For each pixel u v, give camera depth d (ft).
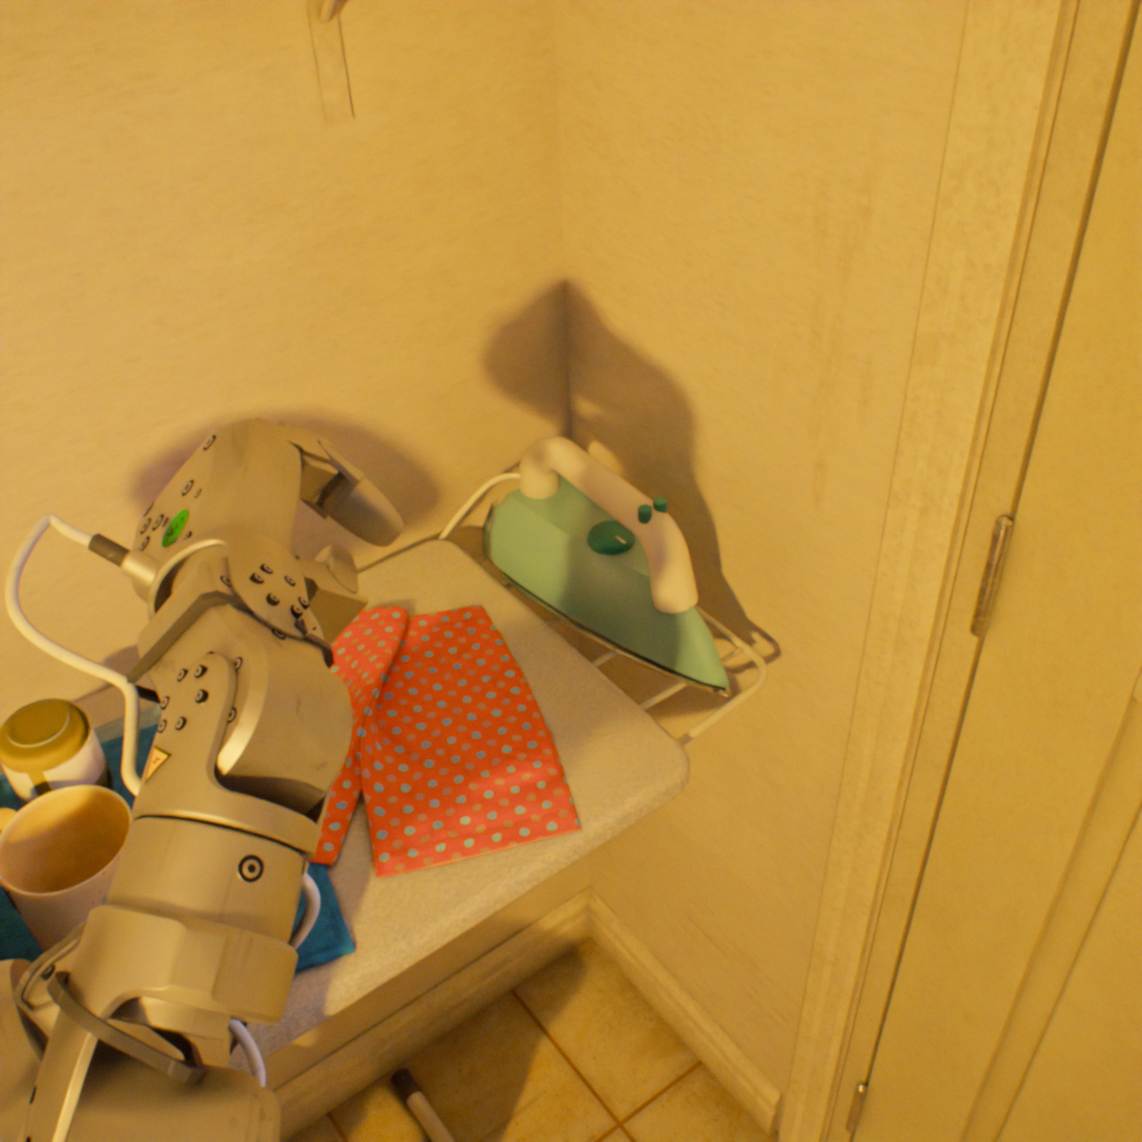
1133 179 2.106
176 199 2.868
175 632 1.339
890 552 2.958
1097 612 2.578
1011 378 2.498
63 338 2.871
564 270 3.724
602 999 5.671
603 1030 5.548
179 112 2.767
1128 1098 3.184
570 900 5.705
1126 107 2.061
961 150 2.306
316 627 1.471
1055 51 2.101
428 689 3.246
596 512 3.530
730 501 3.511
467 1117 5.249
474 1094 5.330
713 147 2.946
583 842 2.872
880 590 3.049
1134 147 2.080
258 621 1.365
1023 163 2.230
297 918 2.686
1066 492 2.515
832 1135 4.721
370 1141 5.179
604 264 3.535
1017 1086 3.629
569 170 3.481
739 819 4.270
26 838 2.528
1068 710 2.766
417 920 2.691
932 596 2.927
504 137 3.345
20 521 3.041
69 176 2.689
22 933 2.678
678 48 2.899
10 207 2.645
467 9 3.077
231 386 3.219
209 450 1.650
